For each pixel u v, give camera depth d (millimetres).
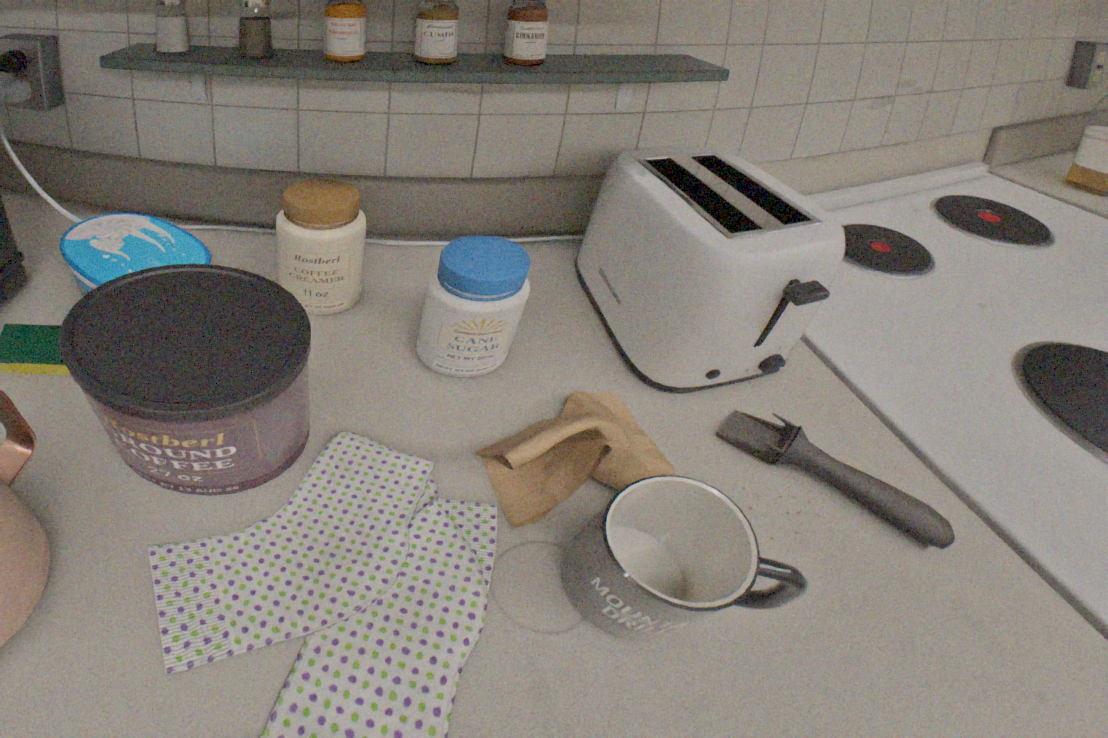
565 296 441
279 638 94
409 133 601
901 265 335
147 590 116
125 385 195
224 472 194
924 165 521
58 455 213
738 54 545
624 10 556
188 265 326
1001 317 206
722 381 253
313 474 222
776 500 135
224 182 614
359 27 521
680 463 189
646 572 111
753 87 547
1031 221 311
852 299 317
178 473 190
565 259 516
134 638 88
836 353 252
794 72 537
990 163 480
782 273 245
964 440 121
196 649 85
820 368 240
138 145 642
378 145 607
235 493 201
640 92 565
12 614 79
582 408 253
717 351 252
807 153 546
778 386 237
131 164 626
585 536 126
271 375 215
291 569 139
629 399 271
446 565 138
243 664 80
